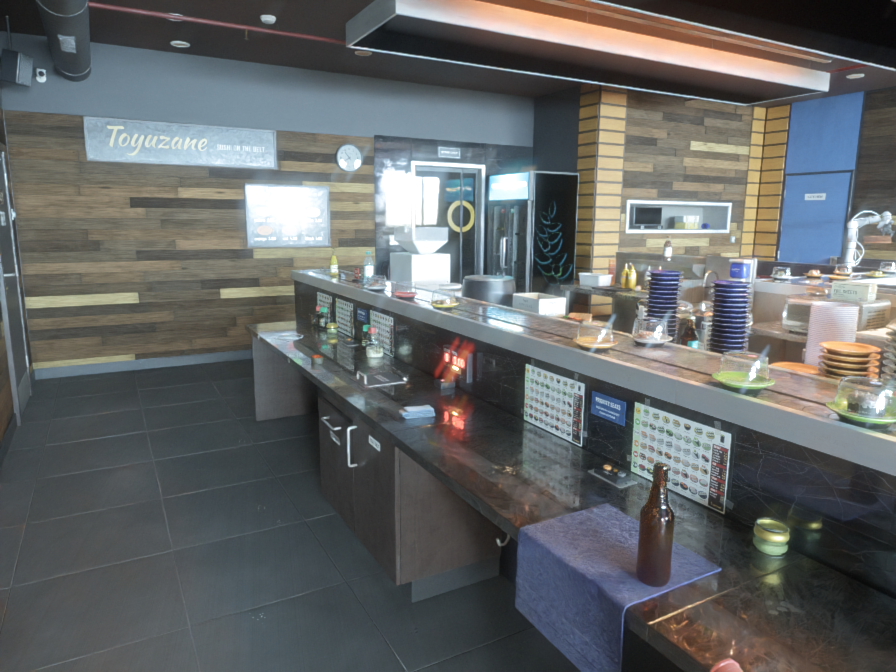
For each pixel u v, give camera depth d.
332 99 6.619
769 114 8.309
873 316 3.558
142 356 6.130
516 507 1.667
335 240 6.885
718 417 1.604
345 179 6.829
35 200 5.503
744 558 1.424
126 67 5.671
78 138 5.589
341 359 3.396
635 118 7.288
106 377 5.817
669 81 5.538
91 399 5.116
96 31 5.189
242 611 2.384
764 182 8.458
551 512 1.640
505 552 2.610
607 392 1.988
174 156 5.963
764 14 3.726
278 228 6.546
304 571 2.654
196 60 5.937
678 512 1.646
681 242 7.984
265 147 6.353
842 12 3.679
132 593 2.490
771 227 8.410
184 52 5.829
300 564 2.708
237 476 3.620
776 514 1.505
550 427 2.248
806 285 4.329
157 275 6.073
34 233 5.537
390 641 2.219
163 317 6.163
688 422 1.702
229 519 3.105
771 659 1.096
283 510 3.206
